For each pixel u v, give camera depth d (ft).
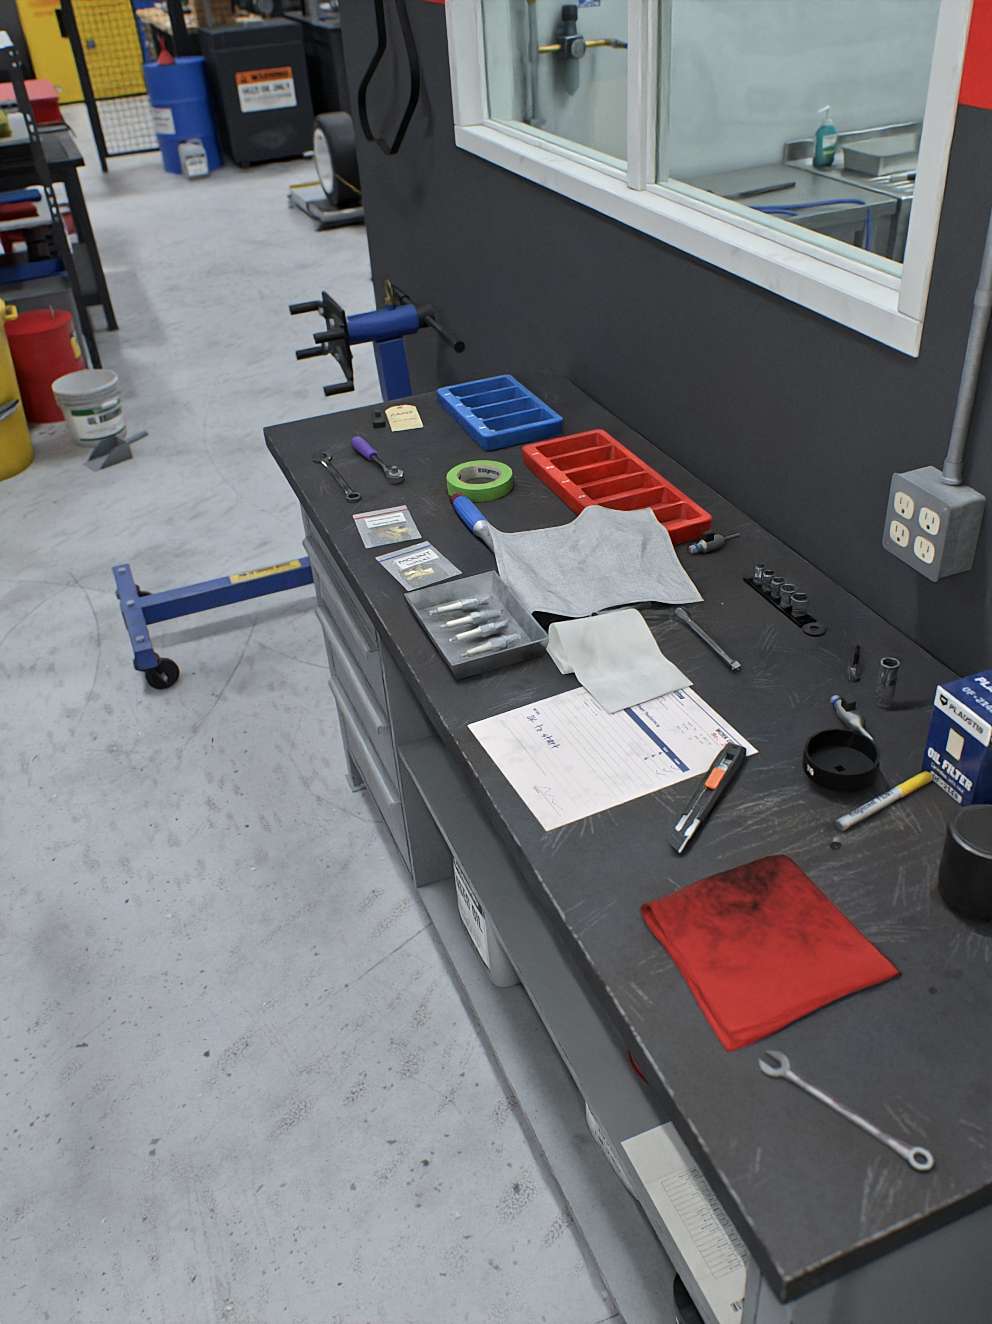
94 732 9.665
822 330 5.032
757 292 5.419
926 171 4.176
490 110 8.333
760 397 5.636
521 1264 5.767
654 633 5.086
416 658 5.042
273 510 12.875
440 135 8.841
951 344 4.319
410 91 8.638
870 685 4.675
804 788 4.191
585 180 6.738
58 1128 6.572
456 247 9.183
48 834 8.646
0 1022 7.221
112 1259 5.921
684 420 6.421
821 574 5.406
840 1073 3.213
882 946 3.571
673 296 6.166
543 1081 6.070
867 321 4.704
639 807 4.163
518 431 6.771
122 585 10.607
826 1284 2.863
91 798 8.960
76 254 20.237
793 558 5.543
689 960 3.535
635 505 6.016
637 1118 4.567
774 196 11.274
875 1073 3.206
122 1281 5.824
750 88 11.912
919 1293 3.874
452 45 8.077
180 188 27.088
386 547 5.891
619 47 10.744
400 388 10.080
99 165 30.030
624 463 6.348
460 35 8.017
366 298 19.120
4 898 8.119
